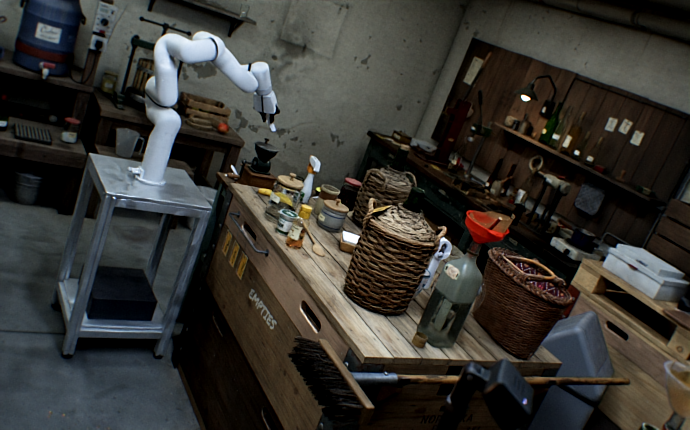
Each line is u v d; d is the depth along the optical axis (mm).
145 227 4069
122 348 2845
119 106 4016
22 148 3554
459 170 4978
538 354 2157
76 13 3718
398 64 5334
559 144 4354
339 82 5155
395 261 1921
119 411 2476
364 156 5254
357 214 2728
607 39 4211
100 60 4285
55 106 4277
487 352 2025
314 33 4886
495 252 2206
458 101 4825
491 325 2156
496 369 944
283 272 2167
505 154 4741
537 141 4408
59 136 3841
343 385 1581
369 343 1796
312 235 2431
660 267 2896
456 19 5409
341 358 1812
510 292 2056
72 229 2822
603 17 4138
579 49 4386
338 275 2163
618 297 3364
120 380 2644
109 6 3682
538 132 4518
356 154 5520
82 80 3831
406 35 5253
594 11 4060
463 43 5371
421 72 5470
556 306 1978
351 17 4968
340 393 1532
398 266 1927
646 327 2875
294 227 2216
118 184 2544
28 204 3777
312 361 1614
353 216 2750
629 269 2986
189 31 4132
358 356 1744
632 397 2817
